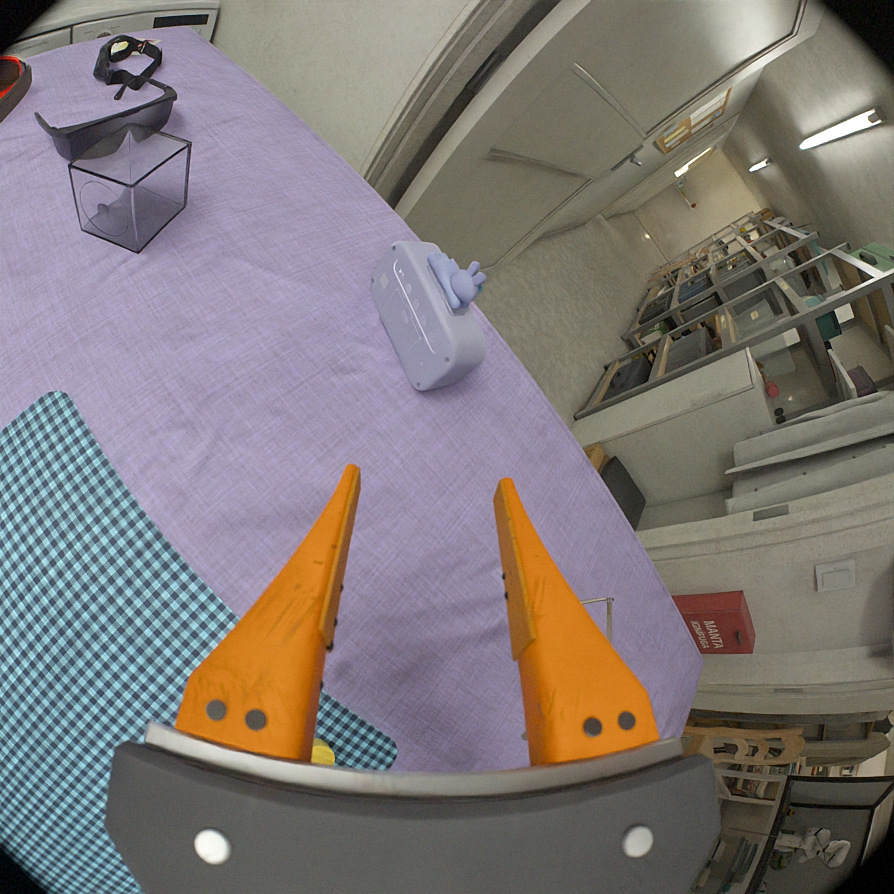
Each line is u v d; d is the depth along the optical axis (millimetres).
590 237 3129
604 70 445
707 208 4234
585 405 2041
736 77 521
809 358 1266
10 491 135
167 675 168
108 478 182
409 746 239
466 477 345
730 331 1333
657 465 1371
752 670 613
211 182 272
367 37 357
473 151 579
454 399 364
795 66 512
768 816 1653
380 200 394
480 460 361
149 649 167
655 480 1417
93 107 190
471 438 362
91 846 77
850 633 422
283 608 72
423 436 332
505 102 458
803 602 490
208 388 237
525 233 1336
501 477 370
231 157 291
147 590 179
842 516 388
